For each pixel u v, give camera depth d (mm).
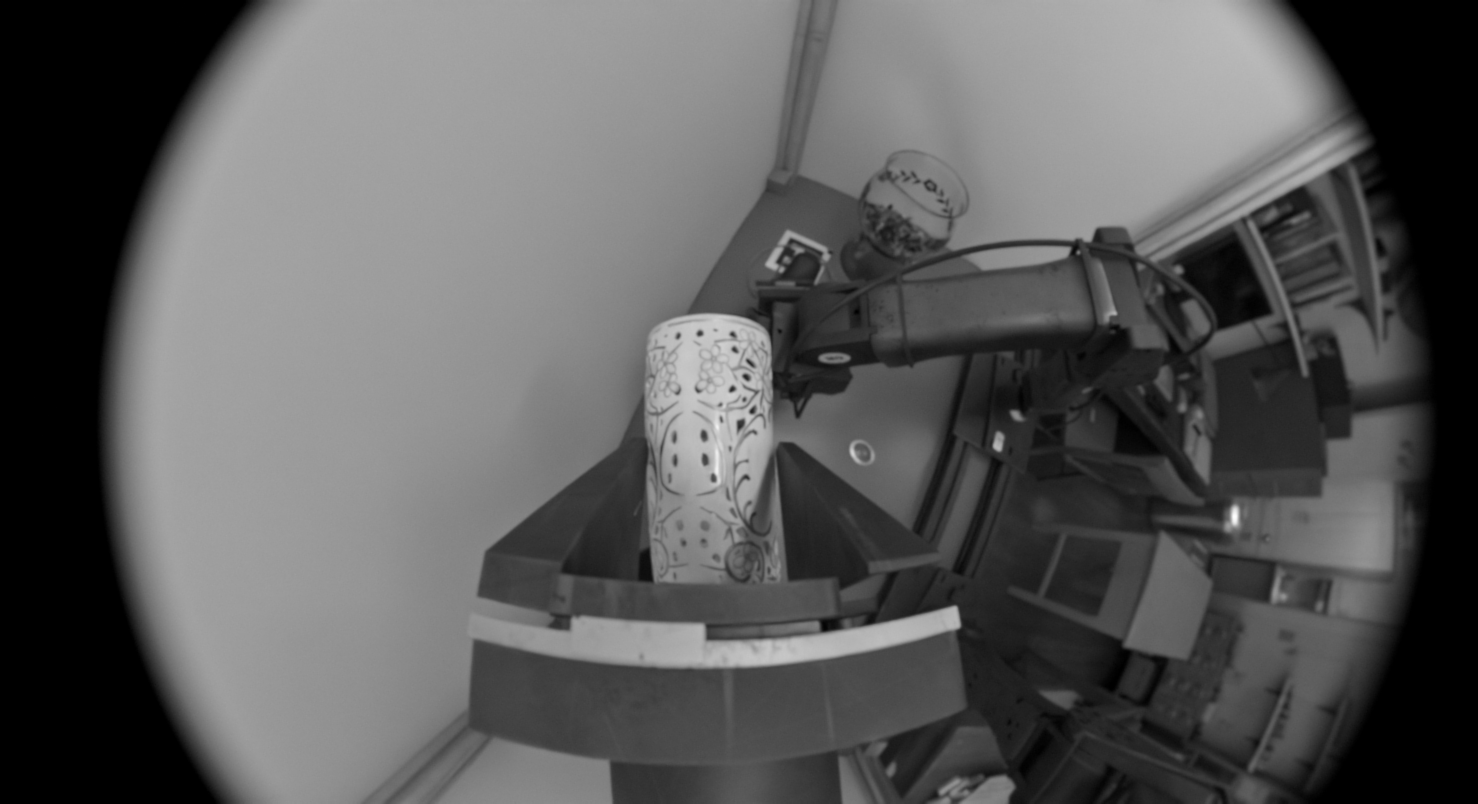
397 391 111
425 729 140
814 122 452
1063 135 255
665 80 174
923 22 211
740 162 402
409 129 55
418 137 61
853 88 358
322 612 65
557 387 277
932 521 491
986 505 514
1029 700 173
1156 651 615
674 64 168
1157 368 136
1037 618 1346
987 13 161
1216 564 1459
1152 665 1018
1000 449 499
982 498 534
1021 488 1418
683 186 308
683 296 486
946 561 526
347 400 81
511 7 50
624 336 366
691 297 522
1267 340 460
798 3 219
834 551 82
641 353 438
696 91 215
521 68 80
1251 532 1156
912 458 541
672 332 146
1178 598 651
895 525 80
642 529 492
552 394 273
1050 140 275
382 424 106
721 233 497
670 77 176
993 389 513
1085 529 1058
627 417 490
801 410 387
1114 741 81
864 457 525
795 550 119
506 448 230
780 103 388
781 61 298
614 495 92
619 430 479
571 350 274
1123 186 252
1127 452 1059
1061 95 205
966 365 568
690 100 218
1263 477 464
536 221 160
